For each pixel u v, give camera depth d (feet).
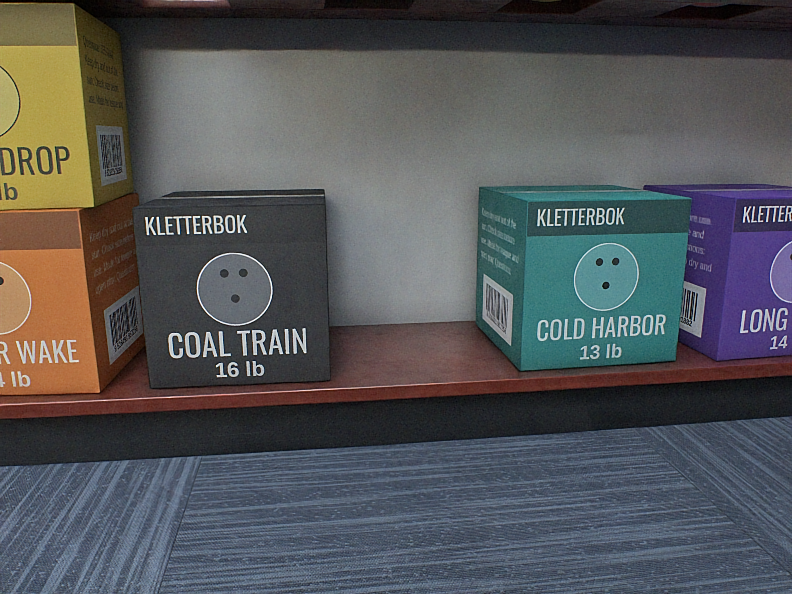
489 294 3.381
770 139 3.746
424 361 3.088
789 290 3.036
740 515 2.381
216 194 3.125
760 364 3.013
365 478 2.675
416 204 3.569
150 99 3.267
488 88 3.472
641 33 3.506
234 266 2.676
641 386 3.062
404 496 2.539
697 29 3.540
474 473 2.710
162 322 2.697
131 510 2.441
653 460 2.801
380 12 3.112
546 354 2.945
